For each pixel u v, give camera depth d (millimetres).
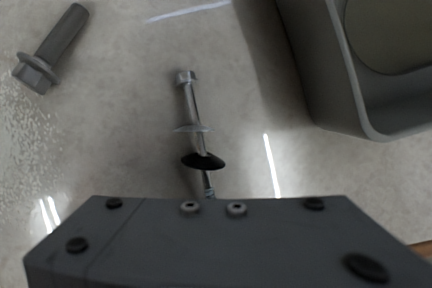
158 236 65
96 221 76
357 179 139
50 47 123
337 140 139
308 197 69
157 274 50
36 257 58
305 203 67
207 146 139
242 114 139
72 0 140
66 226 74
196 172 138
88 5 140
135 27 140
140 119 139
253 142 139
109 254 59
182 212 75
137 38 140
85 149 138
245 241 57
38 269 57
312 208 65
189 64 140
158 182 138
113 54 139
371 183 139
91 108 139
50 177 138
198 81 130
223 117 139
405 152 139
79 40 140
